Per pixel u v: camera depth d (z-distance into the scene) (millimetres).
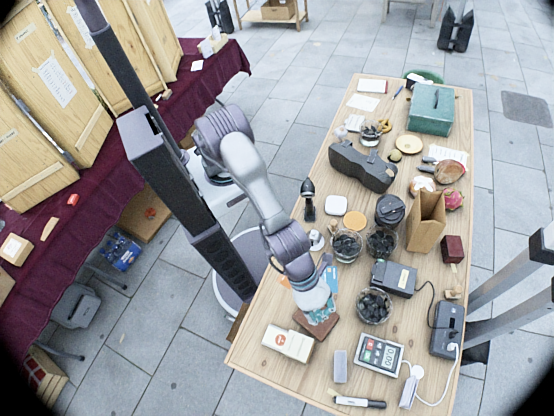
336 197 1044
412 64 2818
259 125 2538
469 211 953
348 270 893
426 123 1165
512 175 1853
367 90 1429
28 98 1029
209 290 1671
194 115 1844
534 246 537
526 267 579
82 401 1337
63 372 1429
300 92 2760
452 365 686
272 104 2703
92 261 1899
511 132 2092
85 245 1309
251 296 1366
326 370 730
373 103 1372
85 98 1372
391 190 1053
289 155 2260
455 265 849
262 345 792
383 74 2767
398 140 1185
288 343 728
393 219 863
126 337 1551
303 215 1039
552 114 2153
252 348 790
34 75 1052
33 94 1048
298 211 1053
